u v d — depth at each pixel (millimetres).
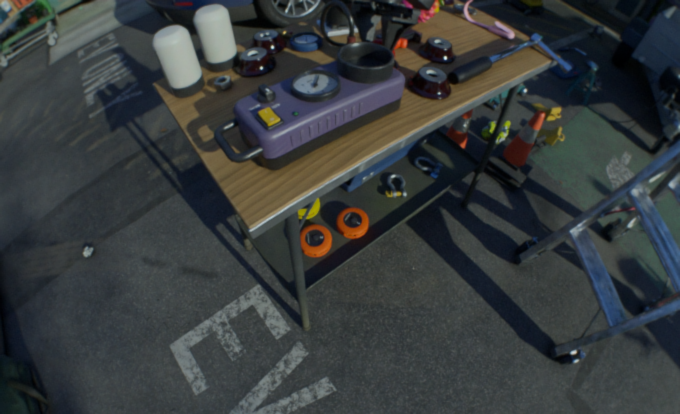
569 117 1691
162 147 1483
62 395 890
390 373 995
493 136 923
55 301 1070
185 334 1040
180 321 1063
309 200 414
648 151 1609
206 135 453
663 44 1410
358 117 466
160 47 406
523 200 1342
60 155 1498
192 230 1244
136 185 1364
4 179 1428
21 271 1129
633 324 699
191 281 1138
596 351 1000
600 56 2289
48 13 2440
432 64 559
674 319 1040
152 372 968
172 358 997
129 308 1076
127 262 1169
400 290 1134
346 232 935
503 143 1399
